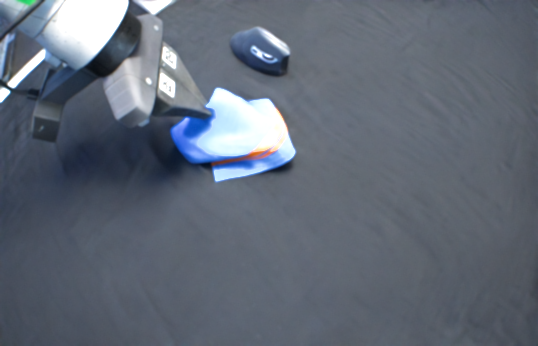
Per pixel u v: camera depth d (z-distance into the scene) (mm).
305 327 369
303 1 551
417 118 469
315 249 403
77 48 217
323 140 453
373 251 402
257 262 396
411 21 544
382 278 390
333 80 489
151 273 388
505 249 399
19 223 402
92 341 351
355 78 491
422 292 382
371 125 463
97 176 431
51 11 184
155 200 421
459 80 499
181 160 441
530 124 475
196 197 424
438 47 523
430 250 401
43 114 280
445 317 369
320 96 478
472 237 406
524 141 462
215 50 507
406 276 390
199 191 426
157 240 403
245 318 372
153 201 421
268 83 485
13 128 460
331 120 464
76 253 392
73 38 209
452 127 466
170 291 381
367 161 444
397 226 413
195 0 553
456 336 359
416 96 483
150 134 454
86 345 348
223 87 482
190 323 368
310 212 419
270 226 412
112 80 257
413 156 447
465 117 473
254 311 376
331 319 373
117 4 226
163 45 316
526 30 569
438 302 377
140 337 358
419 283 386
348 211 420
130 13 251
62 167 435
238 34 506
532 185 434
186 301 378
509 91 498
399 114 471
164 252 398
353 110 471
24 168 434
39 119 280
